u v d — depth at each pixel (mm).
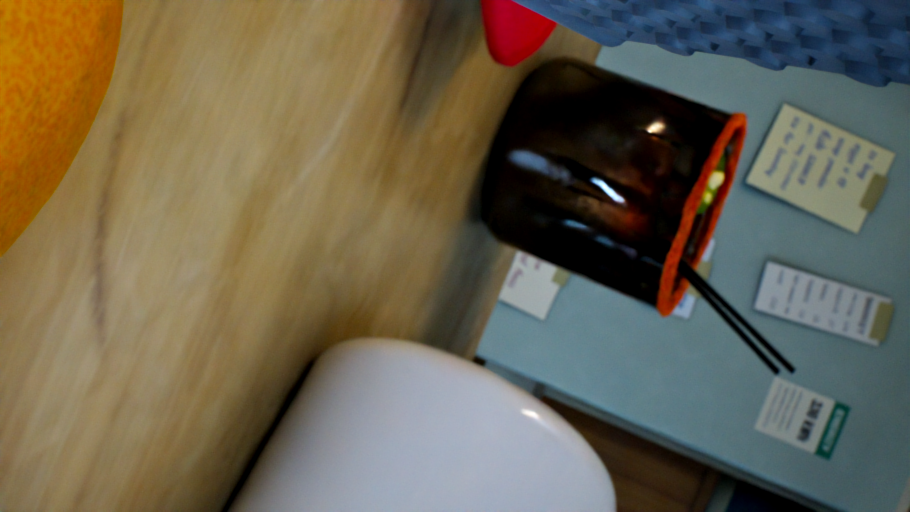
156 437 507
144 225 445
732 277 1863
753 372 1840
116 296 445
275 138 507
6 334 397
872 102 1852
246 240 515
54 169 229
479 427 557
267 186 515
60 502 460
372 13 543
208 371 526
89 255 422
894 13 86
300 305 583
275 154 511
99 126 402
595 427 2669
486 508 546
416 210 669
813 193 1851
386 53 569
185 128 447
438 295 749
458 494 546
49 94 216
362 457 554
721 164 746
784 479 1812
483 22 603
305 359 610
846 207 1840
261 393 580
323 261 589
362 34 542
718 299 719
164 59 421
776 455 1818
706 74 1909
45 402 429
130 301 455
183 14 421
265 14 467
